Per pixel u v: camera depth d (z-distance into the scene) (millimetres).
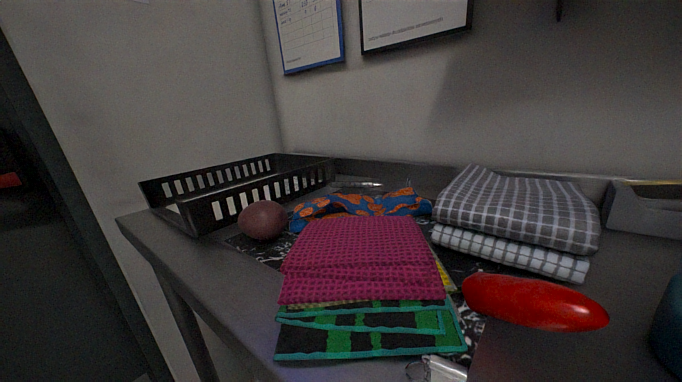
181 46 605
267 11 717
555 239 228
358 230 302
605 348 183
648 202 334
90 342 719
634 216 313
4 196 566
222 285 285
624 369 169
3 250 577
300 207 434
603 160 387
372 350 190
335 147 723
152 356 792
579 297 154
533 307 164
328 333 202
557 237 227
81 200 615
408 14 469
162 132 603
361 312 211
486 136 475
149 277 632
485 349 189
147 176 595
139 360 820
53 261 638
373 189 566
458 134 504
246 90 744
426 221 390
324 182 603
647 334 191
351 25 572
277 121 842
